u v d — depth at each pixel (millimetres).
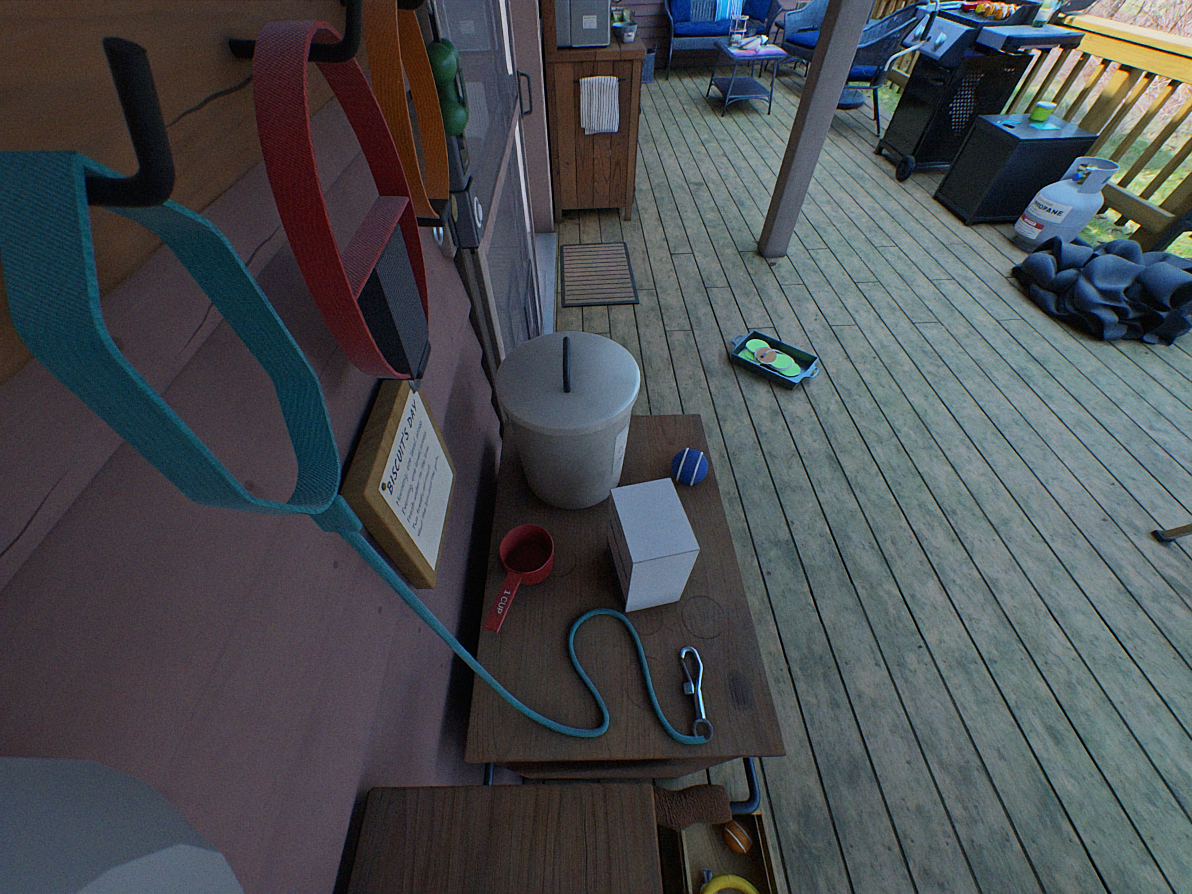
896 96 6004
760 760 1199
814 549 1572
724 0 5272
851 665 1335
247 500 162
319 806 317
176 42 180
